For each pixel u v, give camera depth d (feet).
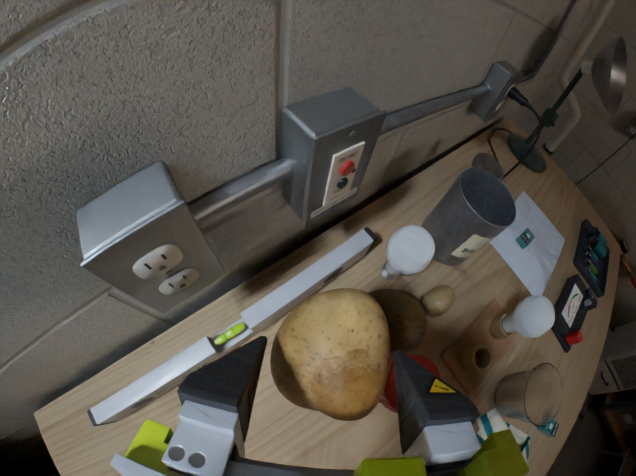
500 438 0.238
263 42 0.417
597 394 3.317
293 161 0.679
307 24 0.434
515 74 1.053
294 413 0.905
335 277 1.207
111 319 0.736
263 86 0.506
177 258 0.520
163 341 0.967
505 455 0.211
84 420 0.698
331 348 0.424
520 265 1.366
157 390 0.751
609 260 1.531
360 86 0.697
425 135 1.324
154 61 0.316
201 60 0.371
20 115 0.199
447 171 1.665
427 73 0.841
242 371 0.343
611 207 2.938
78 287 0.527
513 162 1.876
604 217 3.134
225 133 0.544
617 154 2.496
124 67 0.287
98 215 0.391
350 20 0.479
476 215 0.959
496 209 1.153
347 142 0.619
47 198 0.324
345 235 1.328
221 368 0.339
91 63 0.242
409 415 0.333
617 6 1.228
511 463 0.197
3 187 0.233
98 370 0.917
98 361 0.861
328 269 1.047
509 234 1.472
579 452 2.653
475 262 1.340
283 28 0.414
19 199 0.273
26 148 0.238
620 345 2.625
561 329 1.095
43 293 0.434
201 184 0.614
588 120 2.737
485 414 0.925
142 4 0.229
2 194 0.237
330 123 0.567
